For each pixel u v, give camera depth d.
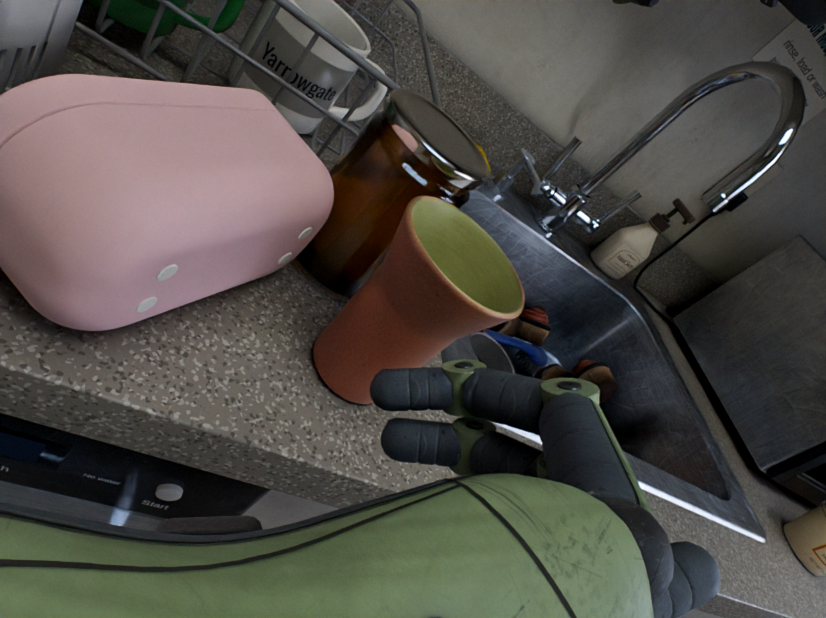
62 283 0.210
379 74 0.393
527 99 0.799
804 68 0.795
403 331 0.298
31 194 0.201
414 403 0.168
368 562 0.059
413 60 0.730
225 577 0.054
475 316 0.275
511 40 0.740
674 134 0.856
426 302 0.278
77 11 0.268
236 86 0.437
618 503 0.091
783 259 0.882
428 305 0.279
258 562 0.057
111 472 0.329
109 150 0.209
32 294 0.217
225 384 0.292
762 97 0.823
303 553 0.060
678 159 0.887
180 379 0.276
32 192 0.201
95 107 0.215
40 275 0.210
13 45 0.234
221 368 0.297
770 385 0.813
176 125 0.242
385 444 0.167
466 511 0.069
